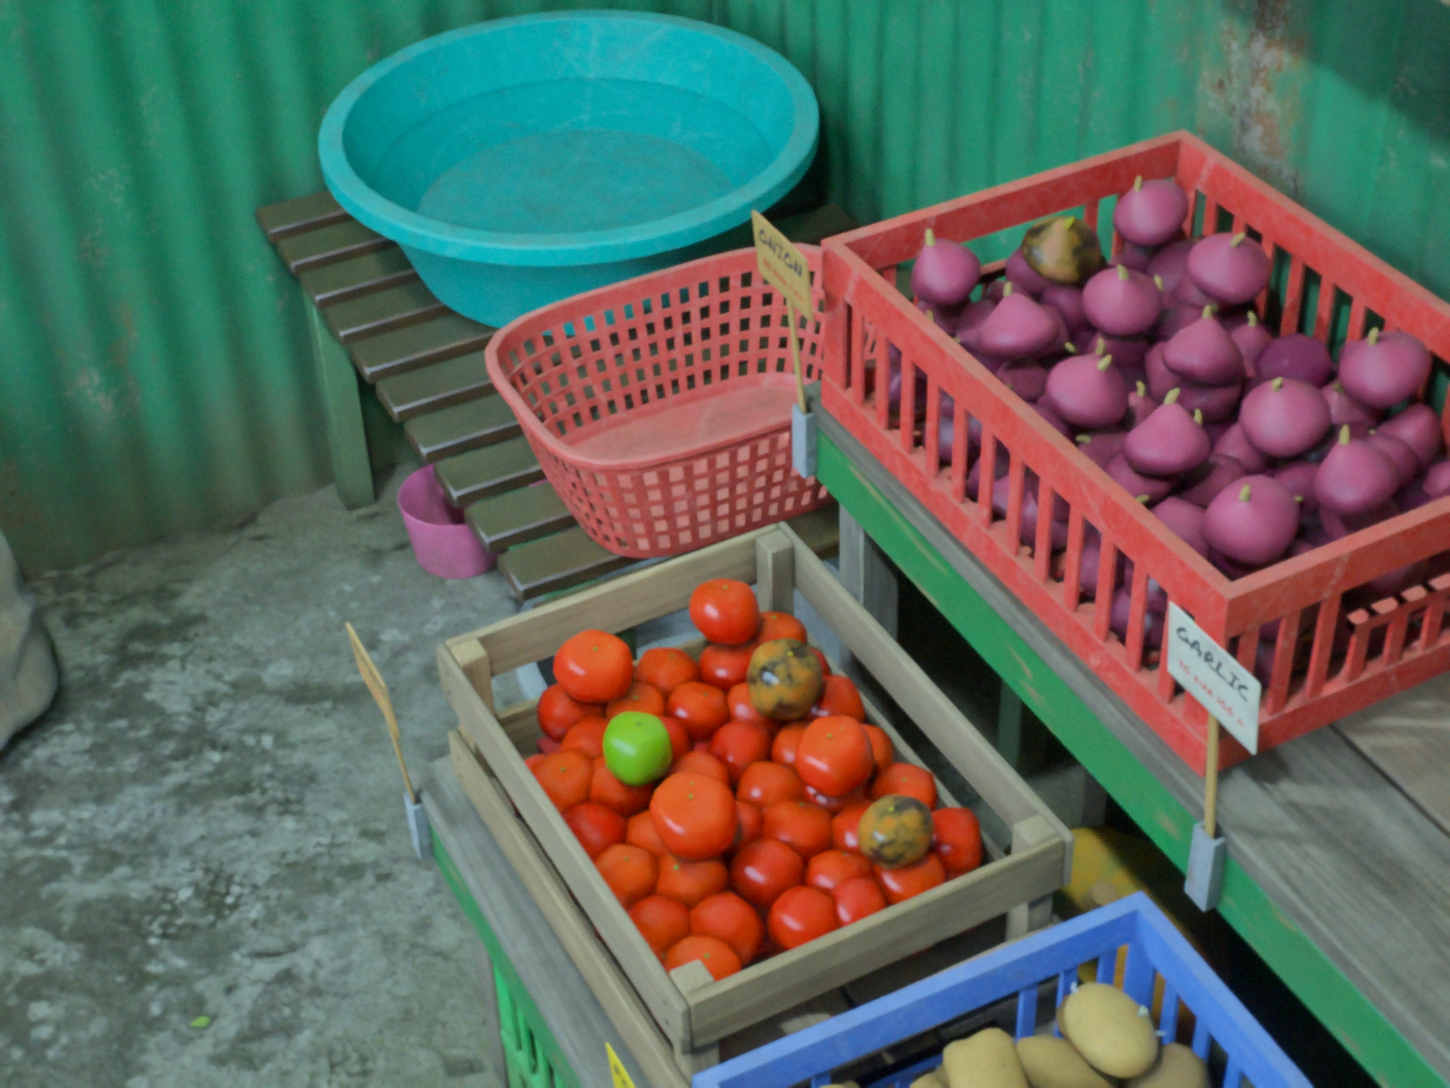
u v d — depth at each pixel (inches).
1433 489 64.56
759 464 88.09
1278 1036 87.13
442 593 109.93
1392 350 64.80
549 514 86.18
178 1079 87.15
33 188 100.60
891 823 65.33
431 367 94.38
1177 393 62.55
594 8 108.48
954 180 94.39
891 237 71.70
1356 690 61.87
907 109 96.85
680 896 66.60
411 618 108.51
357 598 109.83
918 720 71.58
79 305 104.59
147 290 105.74
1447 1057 53.17
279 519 115.01
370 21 103.57
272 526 114.57
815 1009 67.13
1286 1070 58.73
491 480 88.02
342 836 97.17
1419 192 68.91
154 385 108.93
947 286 69.77
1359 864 57.96
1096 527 62.94
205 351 109.30
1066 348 70.43
